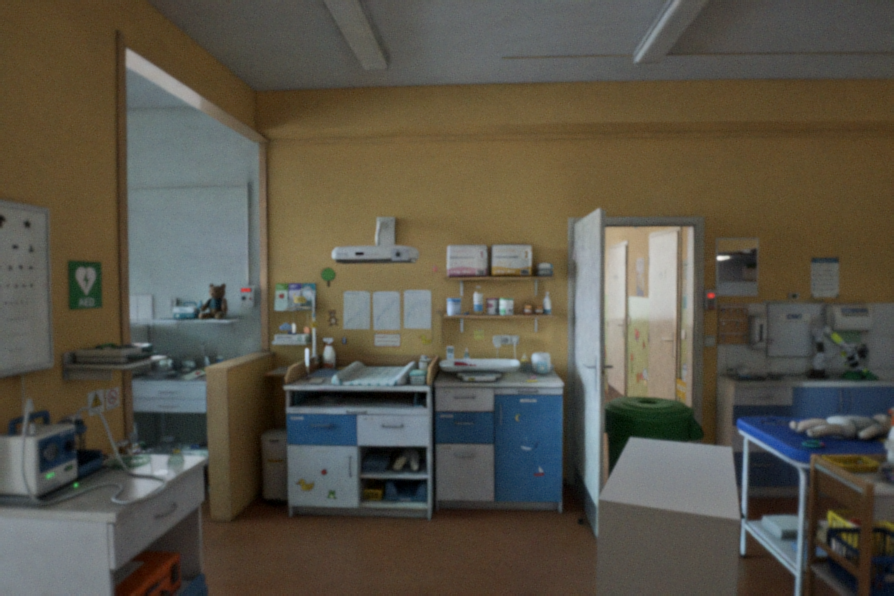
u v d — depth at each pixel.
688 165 4.200
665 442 2.446
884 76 3.777
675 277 4.889
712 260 4.215
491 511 3.836
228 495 3.660
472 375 3.825
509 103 3.987
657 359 5.413
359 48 3.200
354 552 3.250
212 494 3.667
